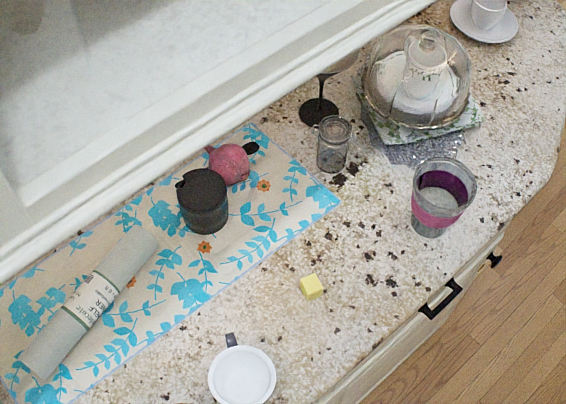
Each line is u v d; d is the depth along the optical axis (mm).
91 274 904
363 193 1051
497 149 1109
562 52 1266
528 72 1226
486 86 1199
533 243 2035
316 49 566
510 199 1047
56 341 840
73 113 485
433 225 947
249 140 1111
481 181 1068
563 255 2009
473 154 1102
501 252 2016
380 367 1325
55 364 841
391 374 1782
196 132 520
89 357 880
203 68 514
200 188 951
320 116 1134
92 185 477
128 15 553
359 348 897
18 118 483
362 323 919
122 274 910
